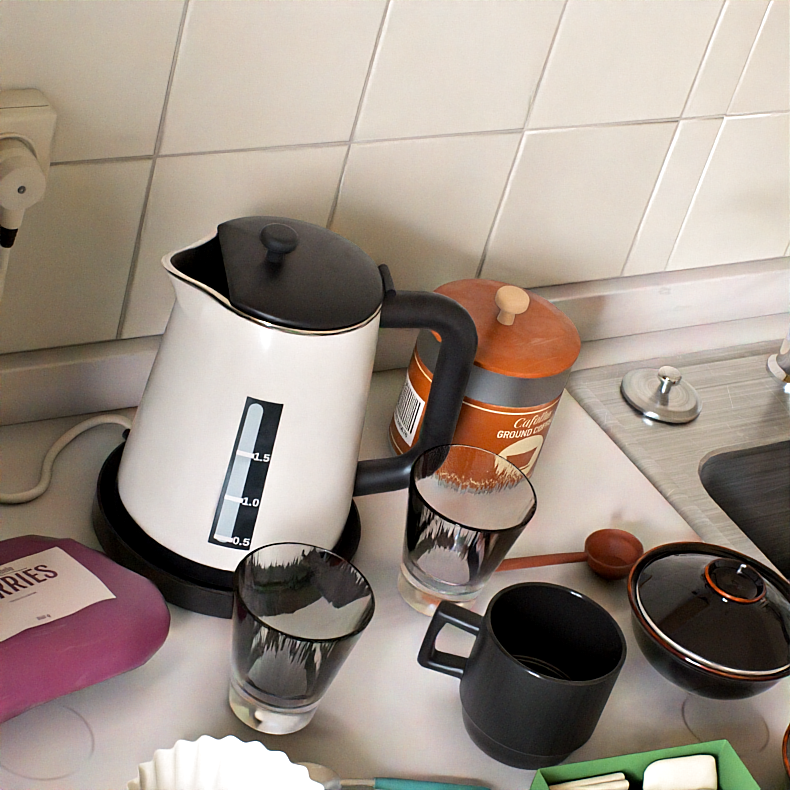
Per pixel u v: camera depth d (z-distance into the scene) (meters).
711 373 1.660
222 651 1.259
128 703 1.204
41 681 1.142
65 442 1.379
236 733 1.206
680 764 1.200
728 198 1.657
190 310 1.212
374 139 1.413
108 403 1.420
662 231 1.641
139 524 1.285
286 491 1.247
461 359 1.282
